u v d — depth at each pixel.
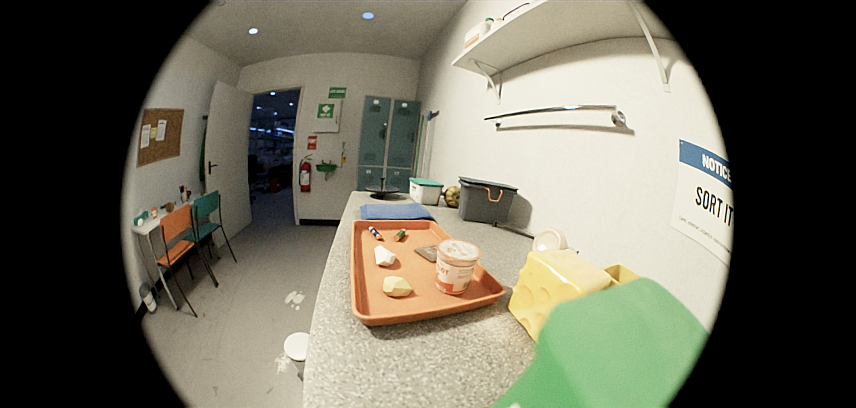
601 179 0.362
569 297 0.155
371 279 0.289
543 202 0.576
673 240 0.151
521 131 0.656
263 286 1.199
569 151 0.458
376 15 1.126
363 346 0.172
